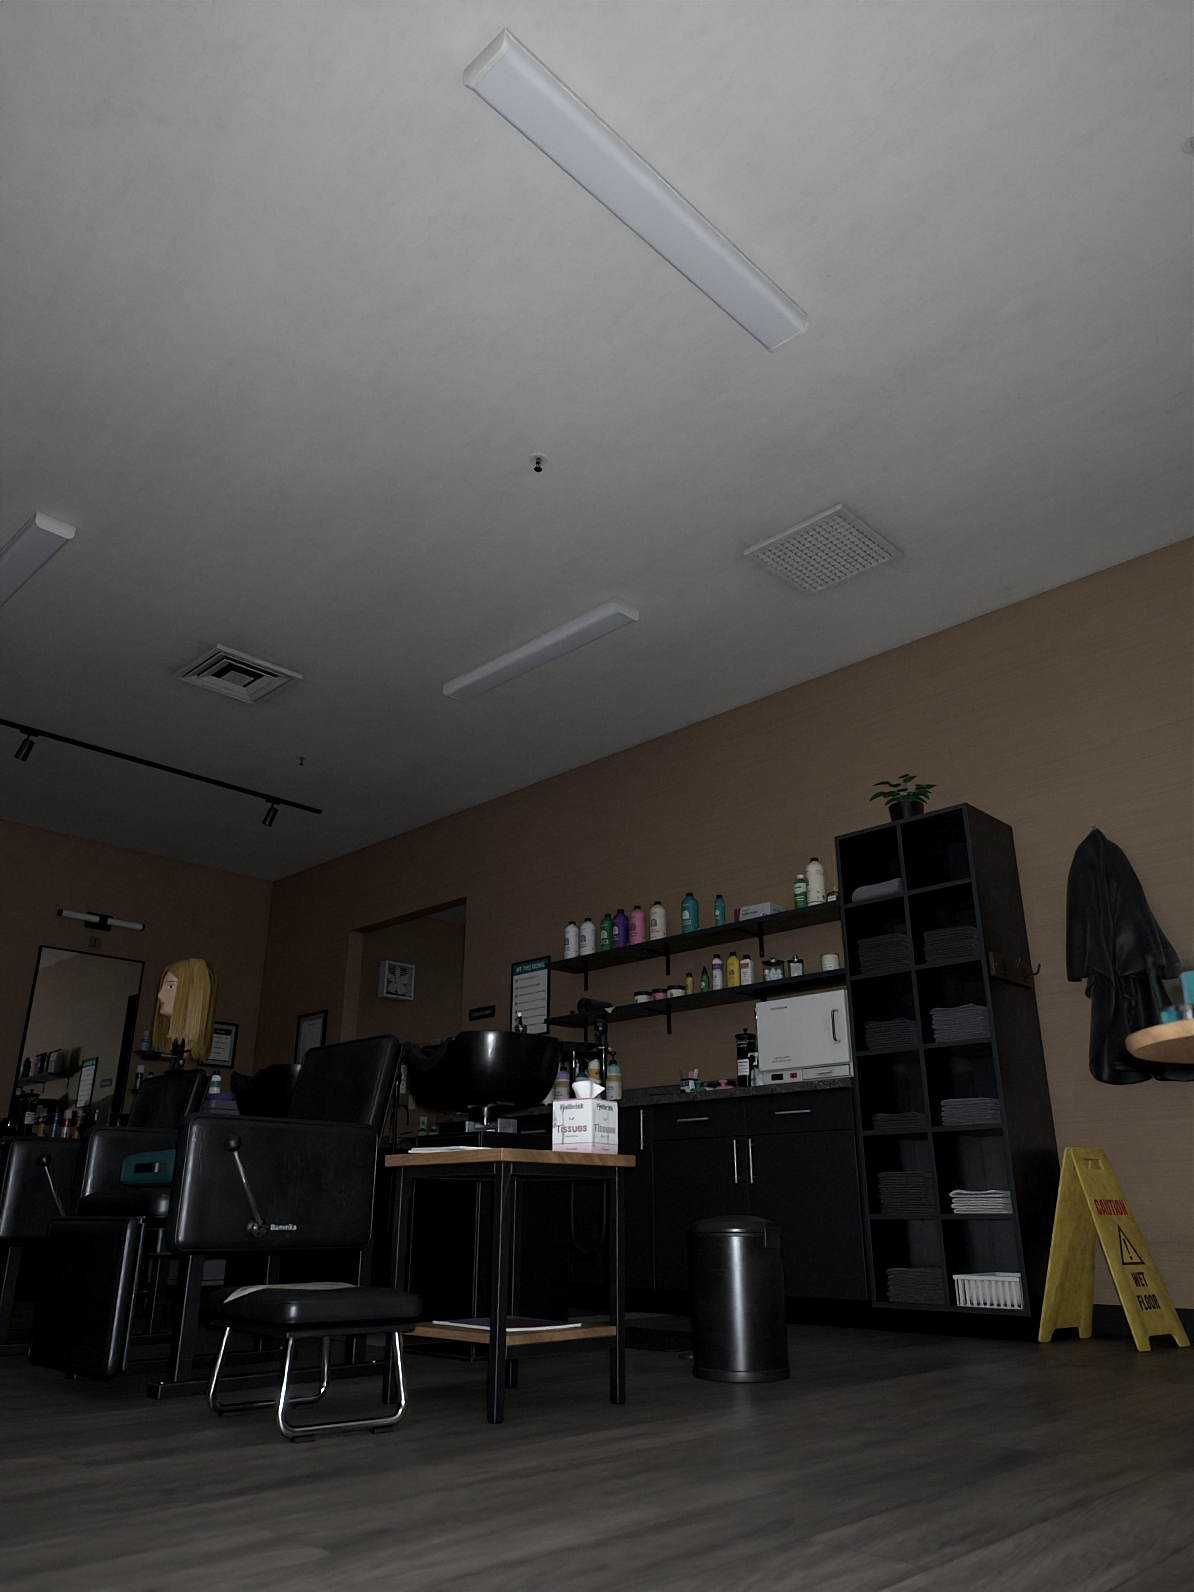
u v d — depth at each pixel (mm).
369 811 7369
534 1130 5484
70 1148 3510
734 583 4727
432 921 9958
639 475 4042
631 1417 2278
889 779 5092
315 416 3746
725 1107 4755
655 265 3153
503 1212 2343
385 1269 8174
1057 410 3716
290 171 2871
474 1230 3348
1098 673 4524
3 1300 3335
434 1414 2311
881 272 3175
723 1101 4771
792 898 5299
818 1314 4290
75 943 7672
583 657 5350
